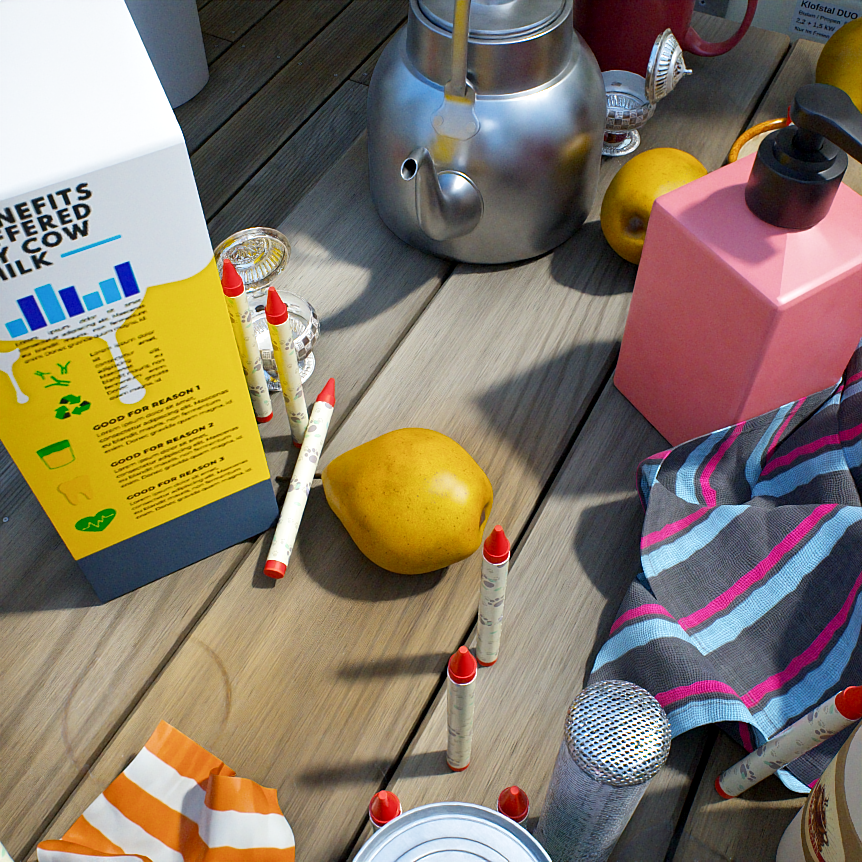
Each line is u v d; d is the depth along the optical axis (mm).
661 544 444
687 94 670
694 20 722
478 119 503
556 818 321
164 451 389
